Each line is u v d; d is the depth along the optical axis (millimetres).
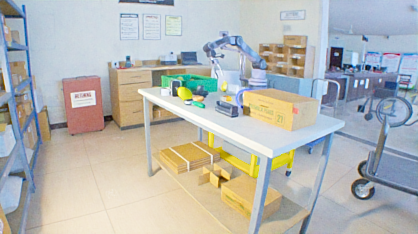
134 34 3508
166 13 3701
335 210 1518
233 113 1083
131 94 3098
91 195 1717
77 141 2789
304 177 2023
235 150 1973
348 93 5445
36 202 1537
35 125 2601
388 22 6881
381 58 10047
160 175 2087
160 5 3590
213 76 3332
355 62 11058
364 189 1550
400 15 5825
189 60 3832
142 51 3670
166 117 3564
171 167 1774
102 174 2050
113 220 1459
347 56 11841
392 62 9630
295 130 923
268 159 801
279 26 3757
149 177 2046
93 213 1508
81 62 3182
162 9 3642
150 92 1713
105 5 3125
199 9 4014
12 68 2048
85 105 2955
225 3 4279
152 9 3550
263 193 849
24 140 2084
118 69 2932
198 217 1538
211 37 4321
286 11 3544
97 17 3117
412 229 1275
